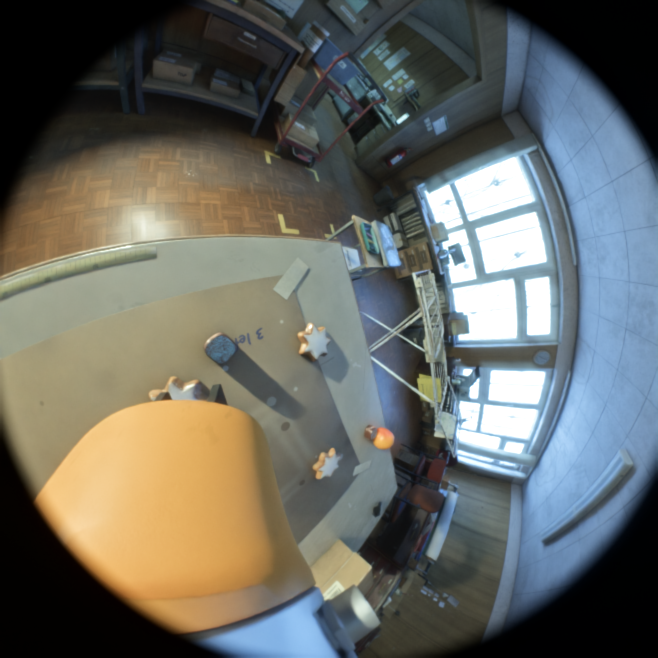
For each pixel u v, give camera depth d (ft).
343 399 0.817
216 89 1.201
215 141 2.006
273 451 0.499
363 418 0.929
